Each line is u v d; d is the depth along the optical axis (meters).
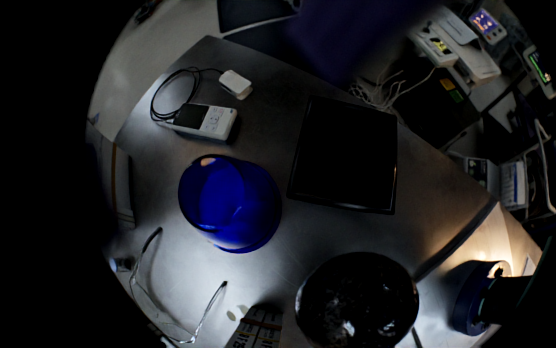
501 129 1.415
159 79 0.332
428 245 0.289
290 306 0.233
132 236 0.215
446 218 0.310
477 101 1.755
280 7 1.826
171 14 1.770
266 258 0.255
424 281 0.252
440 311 0.232
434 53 0.640
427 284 0.250
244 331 0.141
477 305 0.196
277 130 0.324
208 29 1.604
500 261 0.228
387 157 0.271
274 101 0.342
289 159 0.310
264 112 0.332
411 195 0.316
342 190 0.247
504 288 0.169
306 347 0.207
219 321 0.202
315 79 0.372
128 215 0.210
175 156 0.283
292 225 0.277
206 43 0.384
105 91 1.173
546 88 0.357
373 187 0.254
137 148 0.272
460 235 0.302
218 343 0.182
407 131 0.359
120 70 1.306
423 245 0.289
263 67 0.368
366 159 0.266
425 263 0.278
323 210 0.290
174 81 0.334
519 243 0.310
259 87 0.350
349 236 0.282
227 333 0.196
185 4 1.887
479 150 1.495
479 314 0.185
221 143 0.299
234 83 0.318
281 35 1.610
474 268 0.265
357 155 0.266
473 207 0.325
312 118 0.276
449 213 0.314
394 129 0.287
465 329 0.180
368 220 0.293
